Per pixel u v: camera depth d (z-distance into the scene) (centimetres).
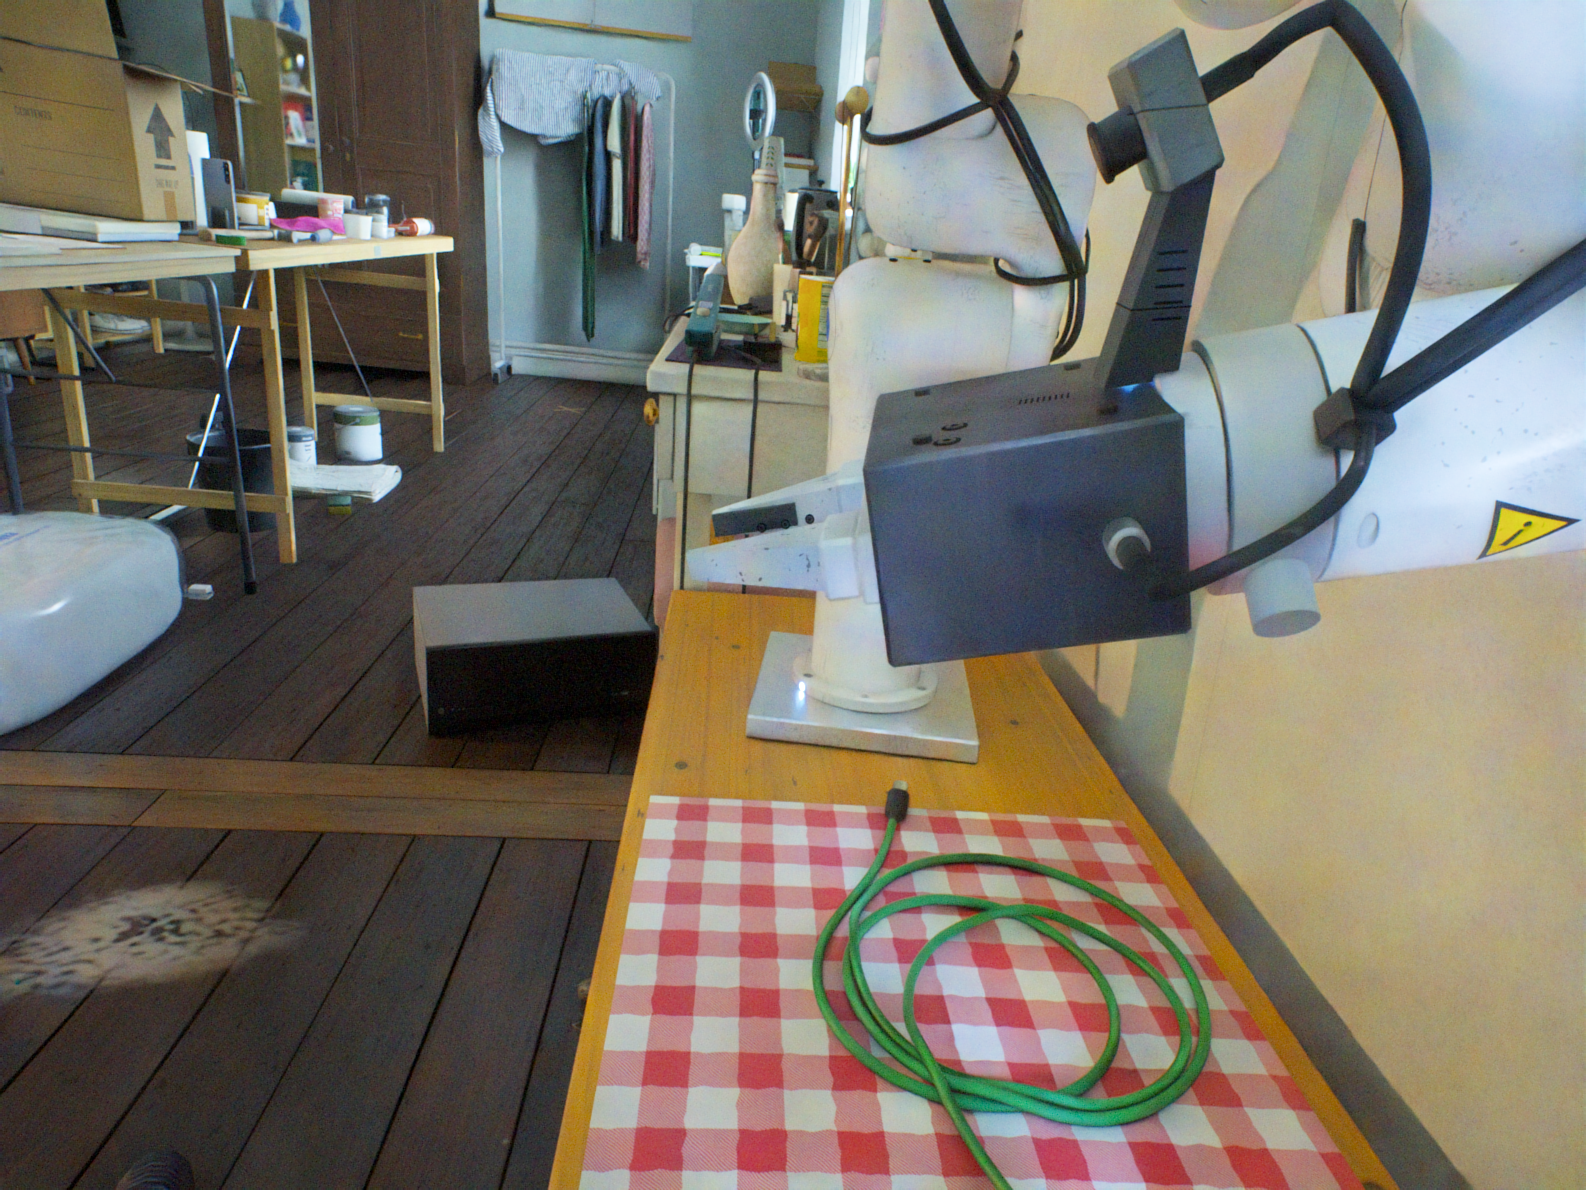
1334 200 64.6
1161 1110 49.6
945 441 30.3
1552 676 46.1
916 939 59.4
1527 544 31.2
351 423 389.4
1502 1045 48.0
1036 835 71.0
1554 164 29.4
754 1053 50.3
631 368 628.0
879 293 75.3
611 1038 50.4
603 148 547.9
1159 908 64.6
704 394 124.0
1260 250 73.1
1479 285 33.5
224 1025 130.2
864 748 80.1
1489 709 49.5
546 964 144.3
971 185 69.0
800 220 290.8
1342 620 61.0
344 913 151.3
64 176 216.1
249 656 227.8
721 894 61.6
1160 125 29.5
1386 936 55.9
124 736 192.2
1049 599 30.4
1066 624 30.6
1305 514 25.7
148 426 412.2
